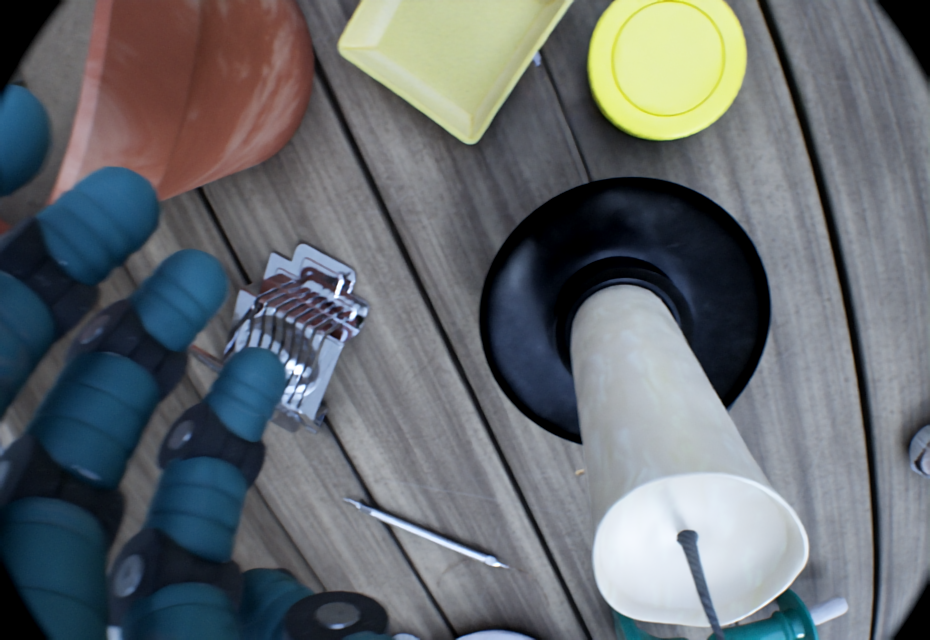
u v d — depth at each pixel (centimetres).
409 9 21.6
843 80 19.1
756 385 25.0
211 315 8.4
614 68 18.9
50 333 5.3
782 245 22.3
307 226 27.3
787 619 26.6
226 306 30.3
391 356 29.1
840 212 21.1
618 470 9.1
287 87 21.1
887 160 19.8
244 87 17.2
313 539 36.2
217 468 7.5
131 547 6.5
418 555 34.5
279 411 32.2
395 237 26.8
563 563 31.9
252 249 28.5
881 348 22.7
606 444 10.2
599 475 9.8
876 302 22.1
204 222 28.5
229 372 8.6
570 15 20.9
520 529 31.6
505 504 31.2
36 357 5.1
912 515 25.4
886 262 21.3
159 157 13.1
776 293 23.2
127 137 11.5
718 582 9.0
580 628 34.0
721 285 20.6
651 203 19.8
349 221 26.6
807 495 26.5
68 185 10.9
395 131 24.3
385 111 24.1
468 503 31.8
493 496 31.1
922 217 20.1
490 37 21.3
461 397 29.0
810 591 28.8
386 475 32.4
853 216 21.0
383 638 6.4
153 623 5.3
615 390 11.6
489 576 33.8
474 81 22.2
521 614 34.5
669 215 19.9
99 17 9.1
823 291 22.6
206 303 8.1
